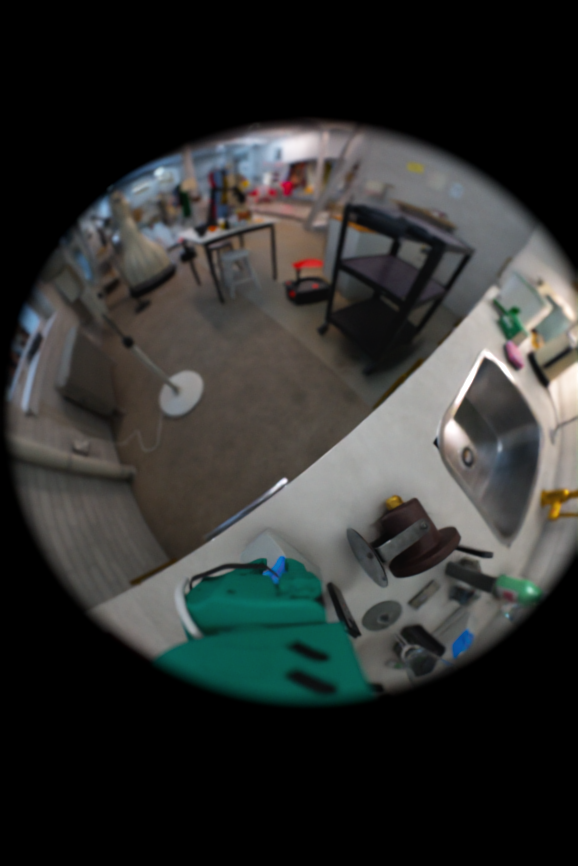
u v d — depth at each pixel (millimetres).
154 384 1259
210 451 1112
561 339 259
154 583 155
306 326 1553
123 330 1497
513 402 379
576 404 268
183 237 1050
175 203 2955
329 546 210
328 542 212
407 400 298
